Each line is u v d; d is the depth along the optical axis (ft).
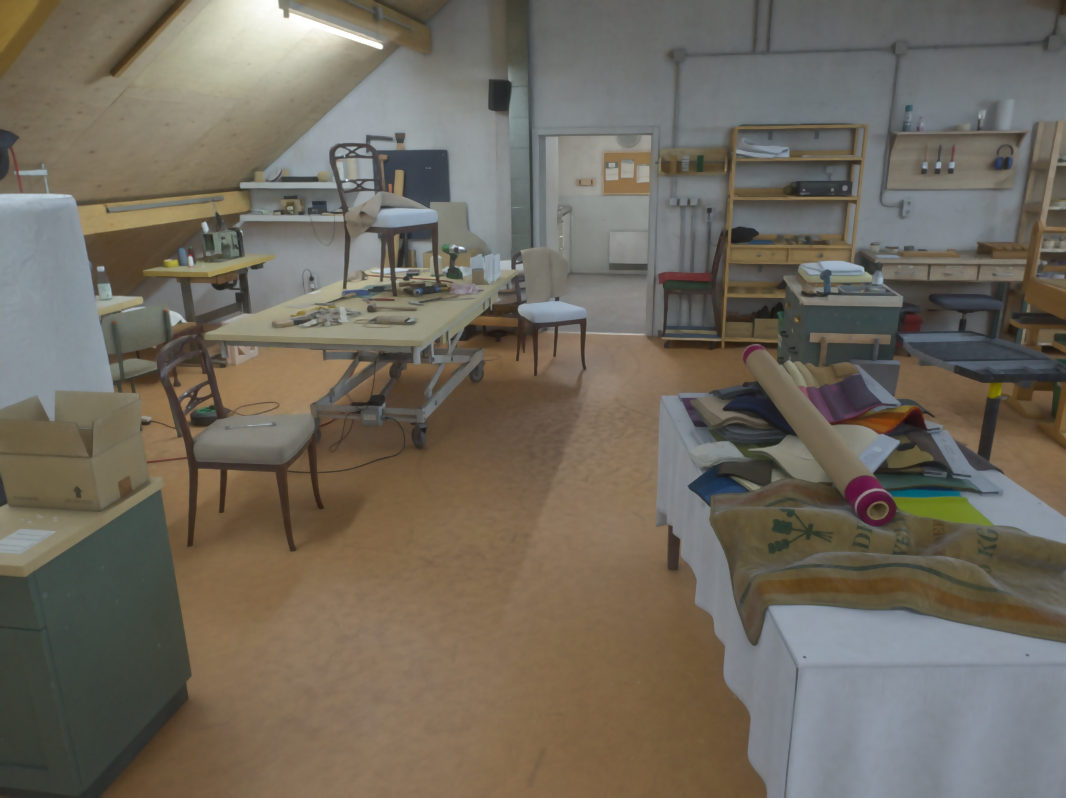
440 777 7.192
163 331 15.059
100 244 20.879
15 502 6.959
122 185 18.553
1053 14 19.807
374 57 22.029
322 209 23.994
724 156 21.936
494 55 22.237
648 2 21.198
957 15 20.141
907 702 5.040
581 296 30.484
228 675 8.623
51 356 8.940
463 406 17.553
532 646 9.061
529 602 9.939
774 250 21.385
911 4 20.231
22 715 6.578
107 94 14.649
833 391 8.718
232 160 21.798
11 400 8.812
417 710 8.050
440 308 14.468
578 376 19.778
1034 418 16.394
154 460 14.562
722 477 7.324
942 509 6.882
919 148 21.097
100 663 6.908
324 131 23.671
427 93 22.848
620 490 13.163
